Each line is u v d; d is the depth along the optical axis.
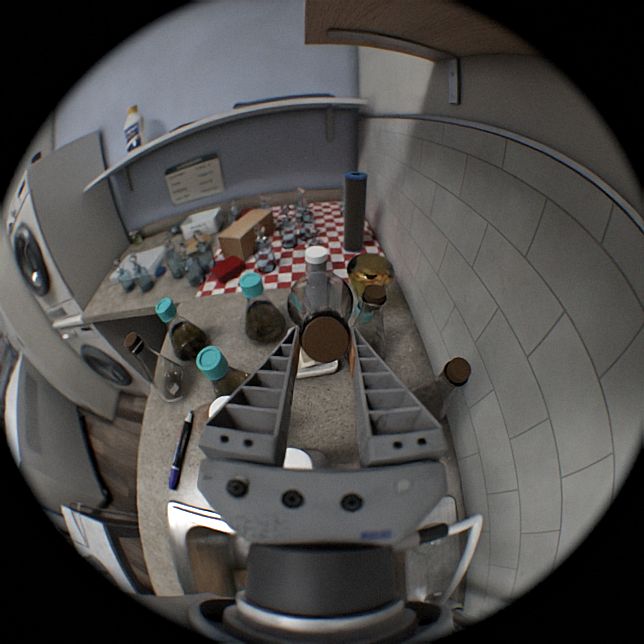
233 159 0.781
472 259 0.266
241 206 0.949
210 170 0.793
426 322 0.440
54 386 0.717
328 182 0.924
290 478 0.070
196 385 0.405
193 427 0.344
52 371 0.529
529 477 0.120
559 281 0.120
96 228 0.622
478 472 0.222
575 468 0.058
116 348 0.797
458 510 0.224
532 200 0.131
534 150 0.096
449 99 0.180
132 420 1.102
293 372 0.150
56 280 0.414
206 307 0.552
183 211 0.921
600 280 0.067
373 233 0.773
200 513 0.228
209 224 0.802
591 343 0.080
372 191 0.709
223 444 0.085
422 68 0.190
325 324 0.153
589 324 0.084
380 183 0.610
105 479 0.691
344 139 0.766
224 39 0.256
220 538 0.271
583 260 0.084
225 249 0.658
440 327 0.382
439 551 0.172
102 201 0.615
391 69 0.288
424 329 0.452
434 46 0.090
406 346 0.459
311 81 0.537
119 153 0.538
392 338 0.474
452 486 0.260
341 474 0.072
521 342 0.181
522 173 0.129
